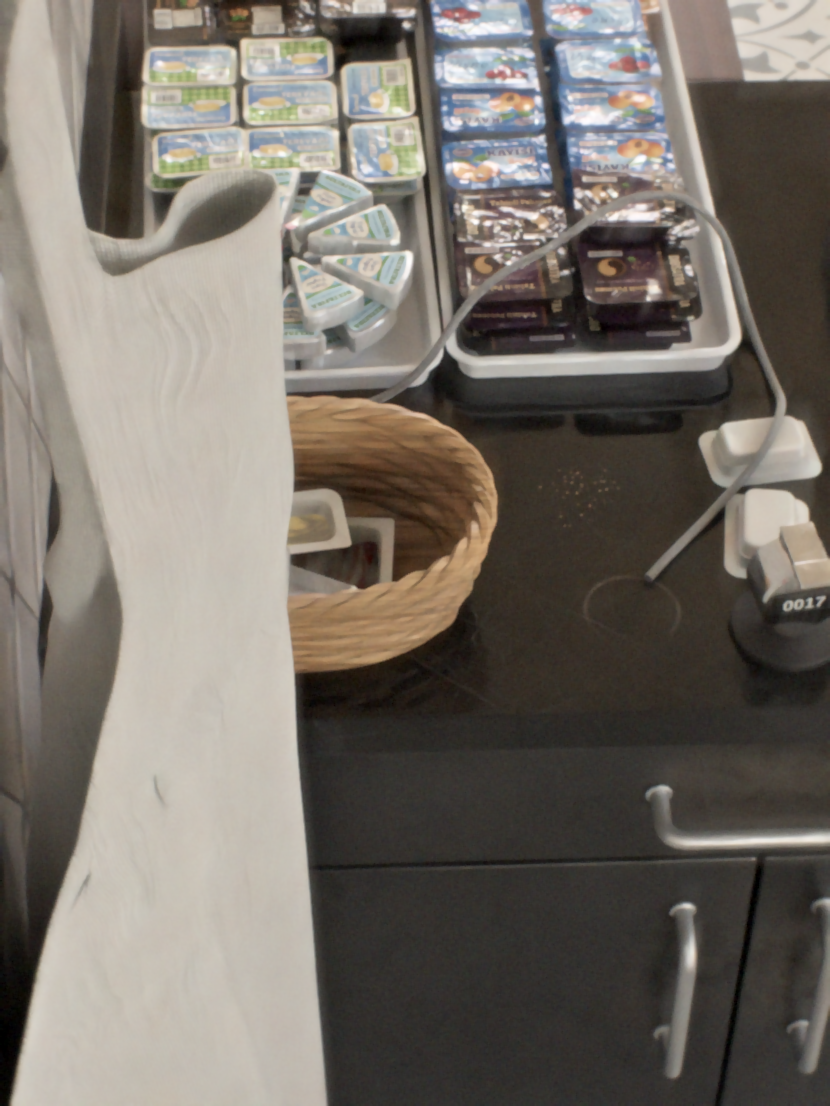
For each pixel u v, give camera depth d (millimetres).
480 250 1487
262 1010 1197
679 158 1628
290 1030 1232
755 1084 1618
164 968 1035
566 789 1390
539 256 1470
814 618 1329
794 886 1464
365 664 1322
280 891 1152
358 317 1477
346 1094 1606
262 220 870
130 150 1641
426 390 1483
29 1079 1010
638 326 1484
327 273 1497
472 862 1441
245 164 1561
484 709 1314
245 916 1141
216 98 1612
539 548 1394
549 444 1452
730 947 1506
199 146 1576
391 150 1575
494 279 1458
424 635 1323
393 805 1395
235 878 1116
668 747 1368
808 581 1280
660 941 1499
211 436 931
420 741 1324
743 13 3182
